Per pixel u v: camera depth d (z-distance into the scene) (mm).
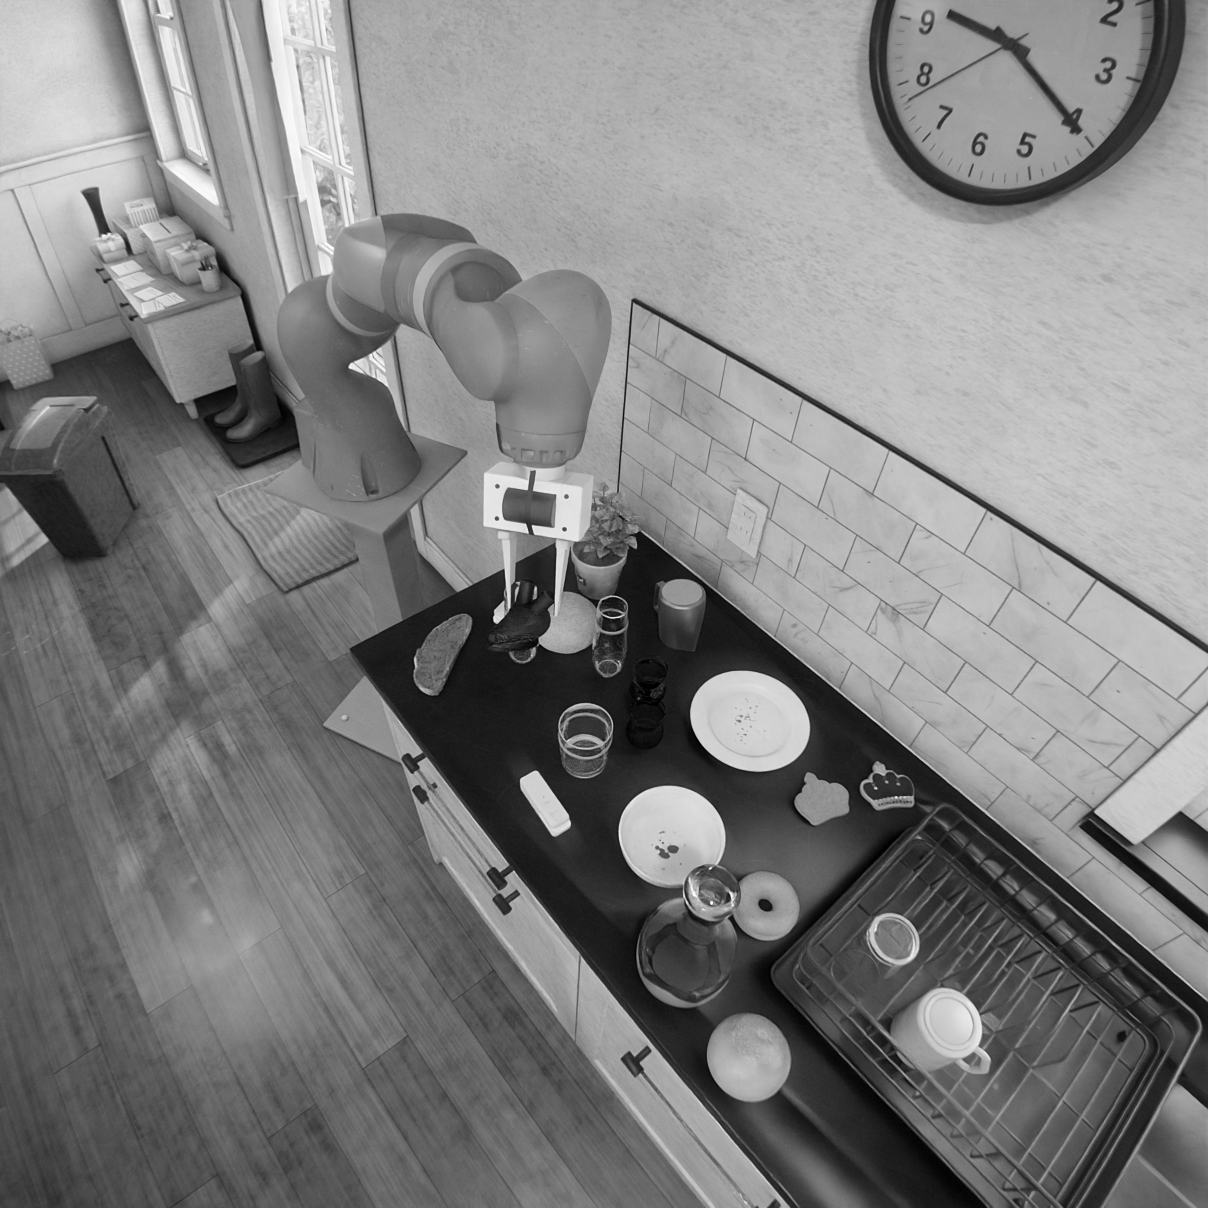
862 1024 913
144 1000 1663
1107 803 937
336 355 1334
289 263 2575
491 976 1777
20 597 2500
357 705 2276
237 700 2272
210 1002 1677
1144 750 870
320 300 1278
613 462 1514
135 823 1969
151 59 2933
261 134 2116
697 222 1047
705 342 1142
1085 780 961
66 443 2363
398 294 906
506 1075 1629
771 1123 835
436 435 2169
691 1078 865
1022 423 819
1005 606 942
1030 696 974
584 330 740
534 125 1209
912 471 961
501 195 1376
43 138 2974
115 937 1755
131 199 3400
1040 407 793
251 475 3030
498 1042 1676
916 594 1052
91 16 2790
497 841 1061
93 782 2041
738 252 1018
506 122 1260
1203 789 818
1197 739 799
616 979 941
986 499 902
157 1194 1396
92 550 2629
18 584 2542
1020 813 1080
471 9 1179
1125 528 779
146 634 2425
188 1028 1632
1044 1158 808
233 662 2370
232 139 2399
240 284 3139
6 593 2509
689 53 911
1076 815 998
